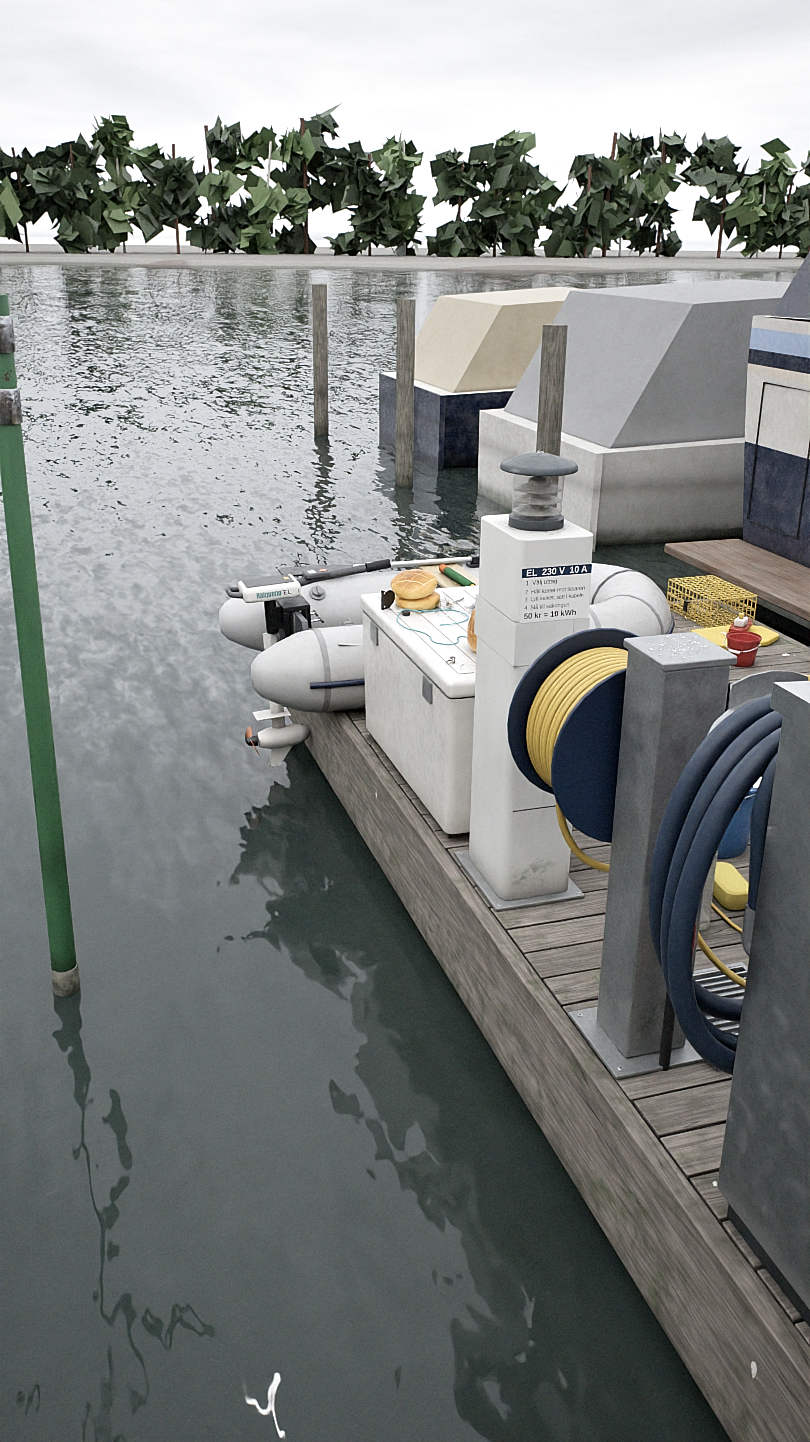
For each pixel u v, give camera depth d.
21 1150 3.180
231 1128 3.268
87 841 4.789
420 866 3.931
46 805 3.570
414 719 4.014
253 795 5.199
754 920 2.155
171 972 3.951
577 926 3.401
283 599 5.148
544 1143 3.229
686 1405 2.510
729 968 3.149
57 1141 3.213
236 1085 3.433
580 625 3.241
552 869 3.507
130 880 4.506
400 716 4.171
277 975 3.943
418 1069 3.509
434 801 3.914
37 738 3.489
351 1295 2.759
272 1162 3.150
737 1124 2.282
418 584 4.257
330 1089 3.422
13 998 3.807
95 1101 3.362
